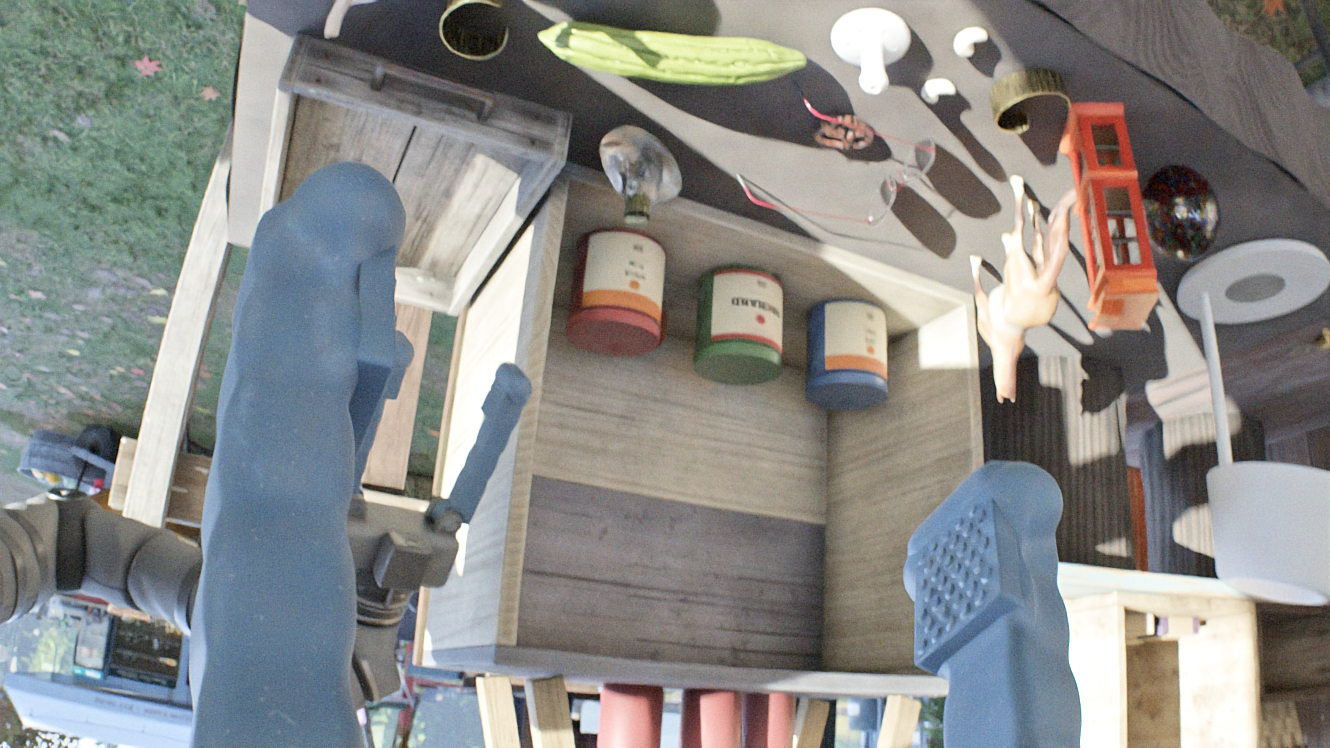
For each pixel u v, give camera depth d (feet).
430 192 2.820
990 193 2.710
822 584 3.686
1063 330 3.591
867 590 3.434
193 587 2.175
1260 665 3.642
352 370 0.380
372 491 3.968
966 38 2.043
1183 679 3.913
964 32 2.046
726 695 2.732
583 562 3.242
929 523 0.623
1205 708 3.749
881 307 3.378
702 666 2.378
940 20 2.036
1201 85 2.267
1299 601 2.654
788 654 3.508
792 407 3.897
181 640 46.934
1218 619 3.832
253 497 0.308
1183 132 2.320
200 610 0.275
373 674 2.059
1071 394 3.762
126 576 2.246
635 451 3.484
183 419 3.451
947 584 0.565
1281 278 2.919
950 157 2.554
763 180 2.736
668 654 3.276
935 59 2.168
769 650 3.475
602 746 2.642
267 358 0.358
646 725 2.648
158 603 2.201
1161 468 4.510
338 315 0.389
